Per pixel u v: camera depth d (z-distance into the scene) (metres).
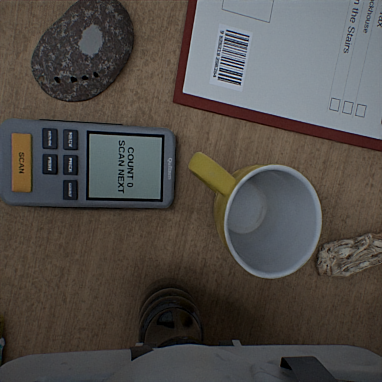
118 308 0.436
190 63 0.423
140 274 0.436
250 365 0.133
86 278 0.428
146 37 0.419
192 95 0.427
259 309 0.459
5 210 0.412
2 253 0.415
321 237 0.464
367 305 0.478
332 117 0.450
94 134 0.397
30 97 0.407
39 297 0.423
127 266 0.434
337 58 0.446
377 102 0.457
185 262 0.443
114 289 0.434
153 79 0.423
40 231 0.418
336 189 0.462
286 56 0.438
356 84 0.451
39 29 0.404
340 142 0.456
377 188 0.469
